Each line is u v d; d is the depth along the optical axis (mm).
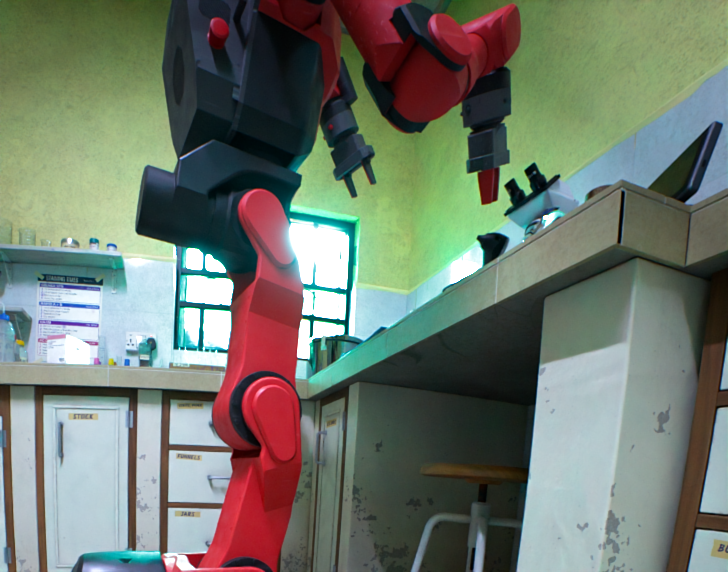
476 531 1122
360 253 2194
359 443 1390
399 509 1461
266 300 796
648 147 988
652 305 497
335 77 716
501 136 754
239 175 734
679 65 899
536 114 1344
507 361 993
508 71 679
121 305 2027
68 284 1958
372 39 558
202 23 622
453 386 1313
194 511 1758
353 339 1989
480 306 705
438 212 1963
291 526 1846
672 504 565
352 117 1011
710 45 831
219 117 686
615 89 1064
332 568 1593
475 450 1473
